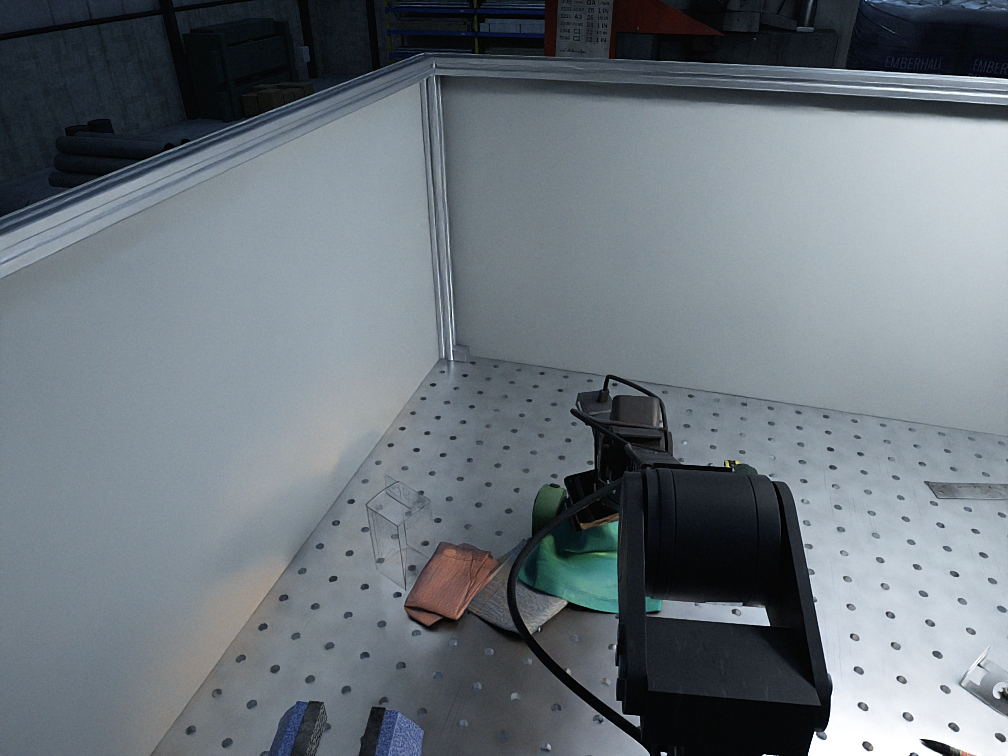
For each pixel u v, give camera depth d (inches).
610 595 37.80
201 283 29.65
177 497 30.18
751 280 48.98
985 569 39.12
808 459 47.60
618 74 43.55
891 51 147.23
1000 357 46.59
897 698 32.62
